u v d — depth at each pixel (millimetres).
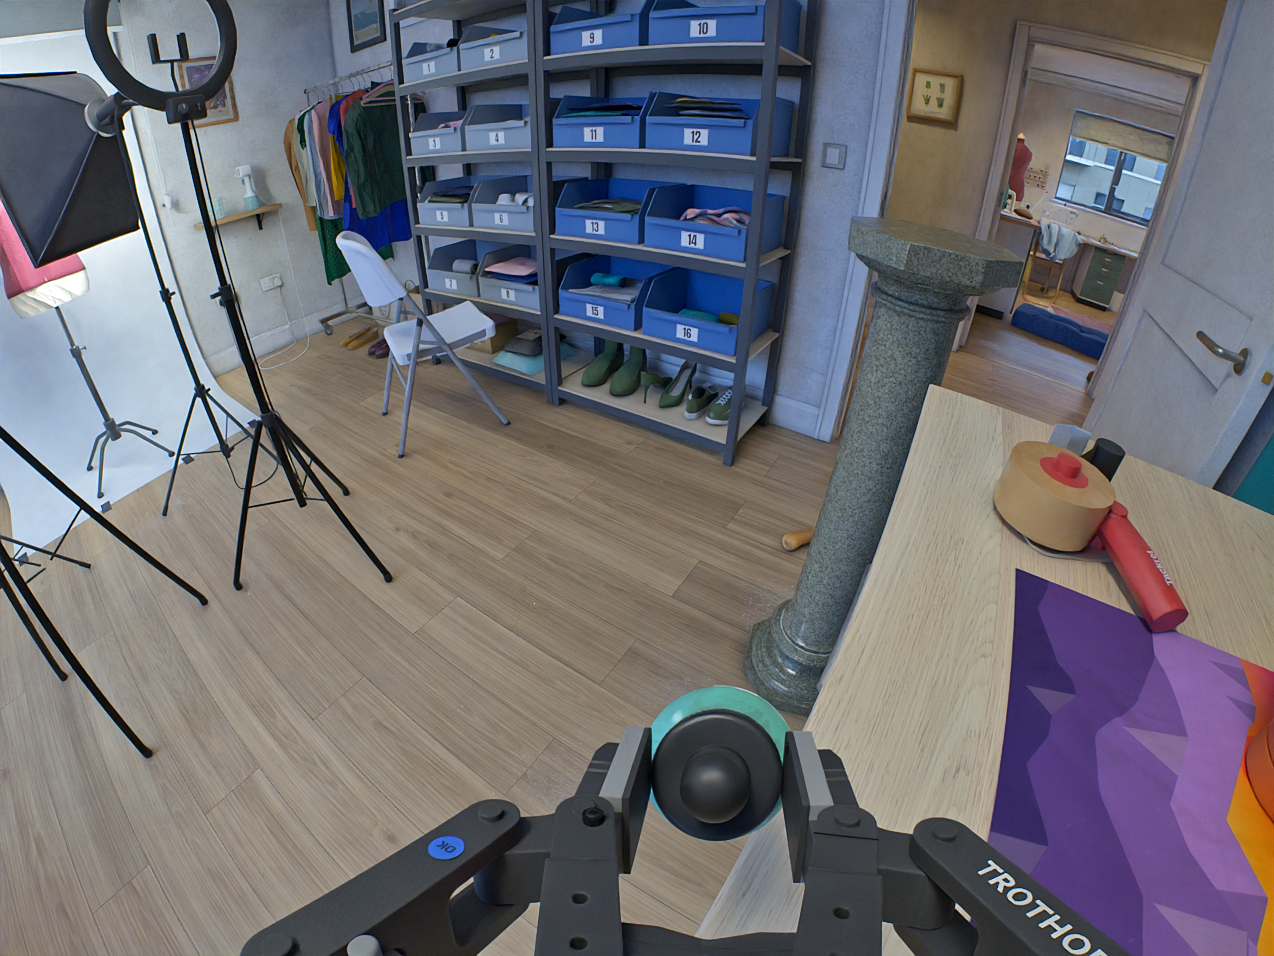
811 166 1687
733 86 1665
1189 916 156
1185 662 283
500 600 1501
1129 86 3665
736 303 2084
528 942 798
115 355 2187
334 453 2106
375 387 2609
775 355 2105
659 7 1328
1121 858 189
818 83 1508
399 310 2148
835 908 62
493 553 1656
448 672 1295
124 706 1076
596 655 1359
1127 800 214
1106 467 427
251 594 1456
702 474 2015
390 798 1011
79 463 2013
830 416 2151
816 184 1713
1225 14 718
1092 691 276
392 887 70
